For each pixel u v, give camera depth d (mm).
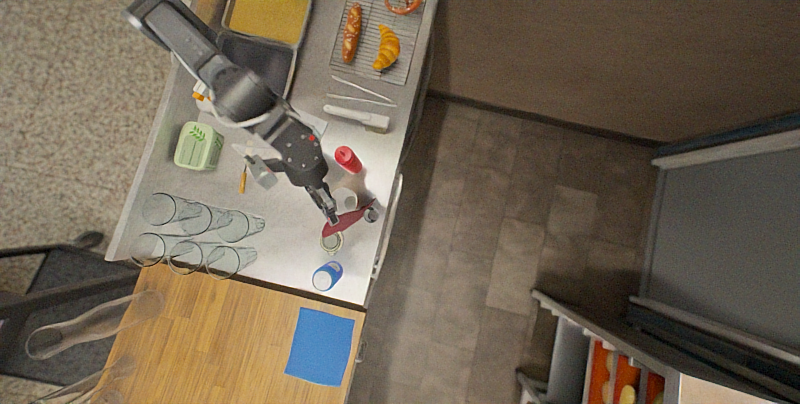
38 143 1784
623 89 1280
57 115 1800
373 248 816
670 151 1667
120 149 1781
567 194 1751
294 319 799
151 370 788
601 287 1701
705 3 836
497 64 1310
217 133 813
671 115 1399
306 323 796
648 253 1717
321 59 868
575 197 1750
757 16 852
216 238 820
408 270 1711
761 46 943
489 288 1701
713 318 1364
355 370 1660
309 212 826
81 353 1488
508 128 1790
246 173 829
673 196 1675
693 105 1290
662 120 1459
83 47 1839
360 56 869
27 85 1816
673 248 1603
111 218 1743
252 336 795
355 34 826
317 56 869
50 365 1484
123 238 719
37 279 1520
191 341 794
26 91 1813
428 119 1796
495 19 1048
